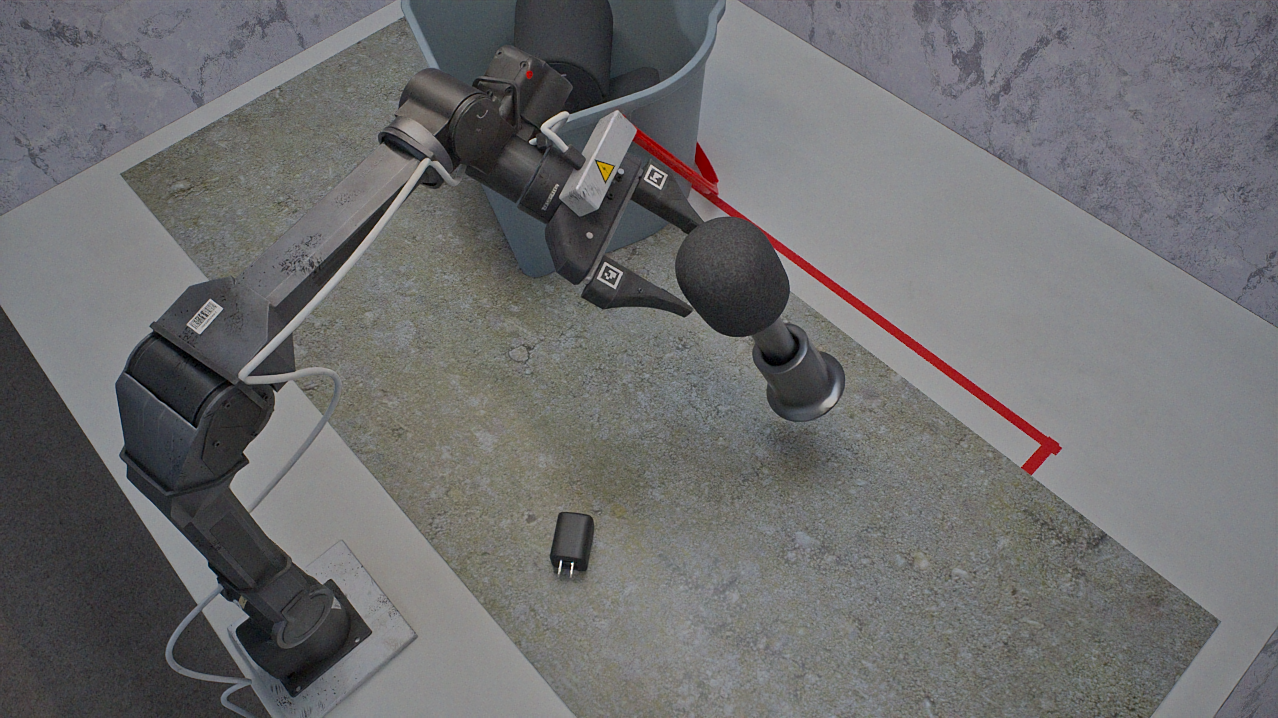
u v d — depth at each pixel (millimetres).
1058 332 1104
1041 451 1019
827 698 882
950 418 1043
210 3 1295
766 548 967
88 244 1239
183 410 585
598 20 1079
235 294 609
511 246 1158
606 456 1033
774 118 1324
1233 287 1110
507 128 722
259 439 1064
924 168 1259
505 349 1118
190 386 586
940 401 1058
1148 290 1133
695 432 1045
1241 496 981
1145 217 1144
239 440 614
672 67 1212
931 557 955
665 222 1206
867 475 1008
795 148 1289
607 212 770
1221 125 1001
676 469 1021
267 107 1373
